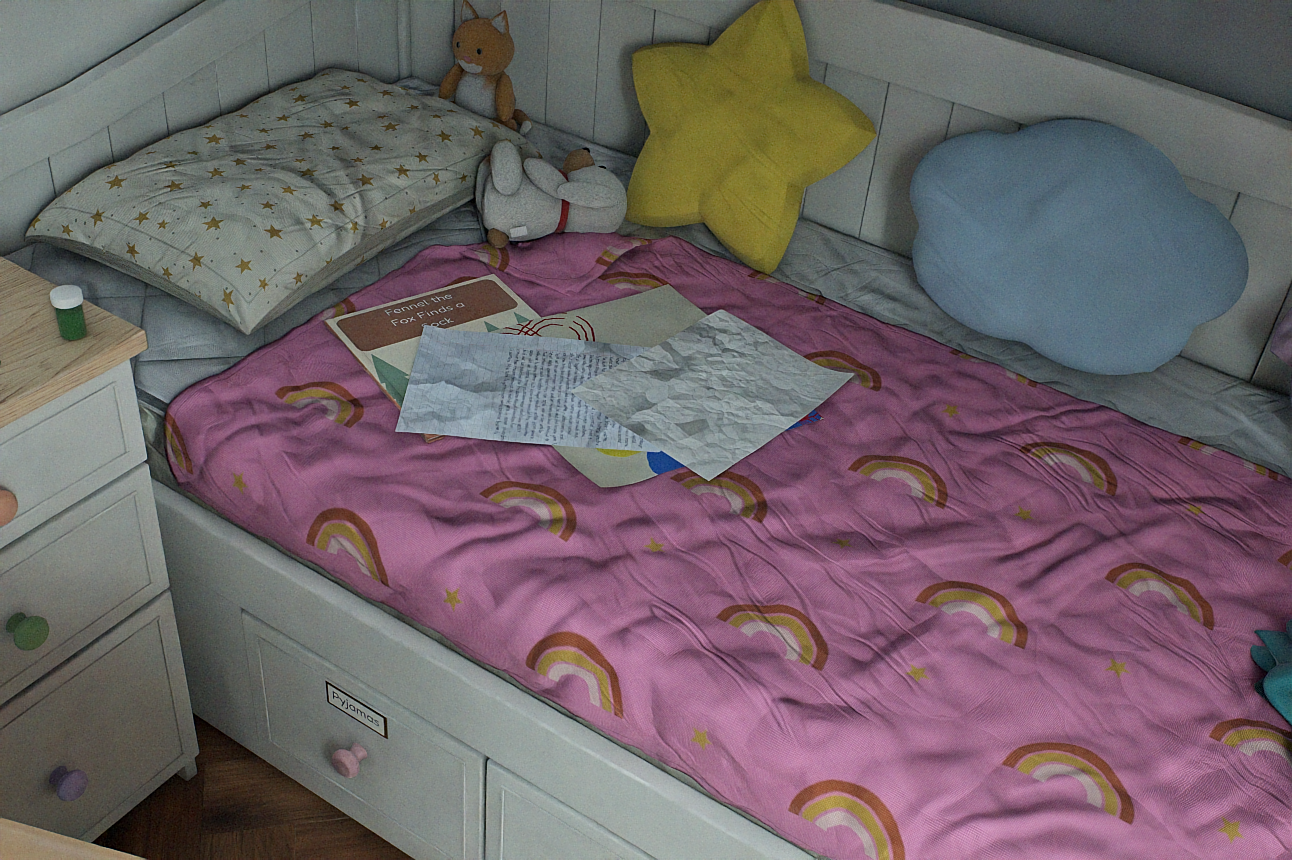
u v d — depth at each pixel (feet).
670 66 6.253
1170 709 4.247
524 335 5.565
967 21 5.881
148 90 6.269
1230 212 5.614
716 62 6.151
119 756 5.282
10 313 4.494
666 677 4.191
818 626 4.410
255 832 5.658
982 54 5.849
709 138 6.166
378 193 5.883
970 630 4.445
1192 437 5.472
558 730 4.541
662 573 4.535
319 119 6.351
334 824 5.721
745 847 4.258
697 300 5.929
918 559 4.685
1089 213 5.443
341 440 4.957
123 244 5.575
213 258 5.395
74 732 5.008
